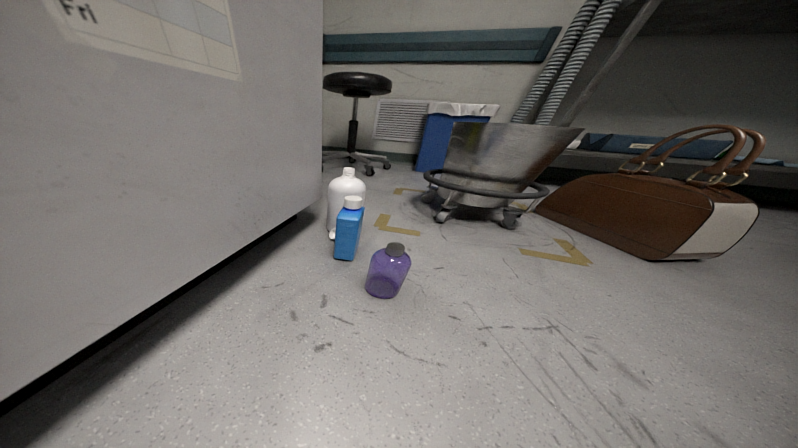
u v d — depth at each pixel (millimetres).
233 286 376
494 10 1047
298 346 284
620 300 401
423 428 215
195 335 290
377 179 1154
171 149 197
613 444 212
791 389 270
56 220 145
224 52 213
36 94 123
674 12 774
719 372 285
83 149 146
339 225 395
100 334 190
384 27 1196
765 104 995
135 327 295
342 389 242
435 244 552
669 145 947
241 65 235
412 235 590
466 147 554
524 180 559
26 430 197
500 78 1193
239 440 199
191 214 236
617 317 362
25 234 135
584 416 232
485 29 1094
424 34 1155
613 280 456
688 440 218
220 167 251
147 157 182
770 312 395
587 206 652
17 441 190
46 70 123
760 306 408
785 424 236
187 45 182
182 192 219
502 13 1046
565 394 250
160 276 225
